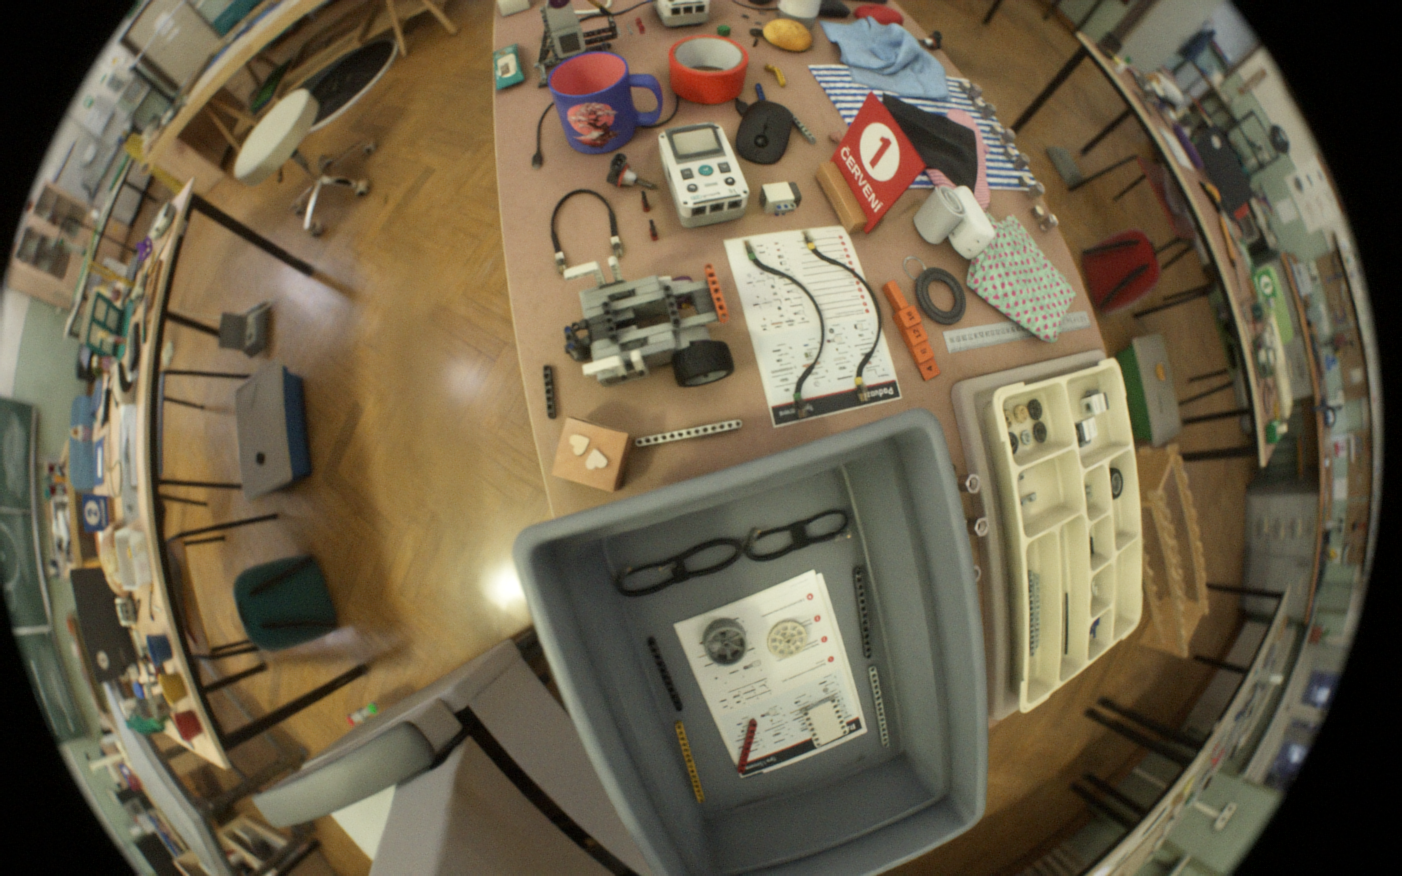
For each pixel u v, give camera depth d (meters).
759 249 0.439
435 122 1.258
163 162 0.770
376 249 1.204
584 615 0.312
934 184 0.443
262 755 0.998
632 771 0.286
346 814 0.560
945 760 0.296
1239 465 1.131
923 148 0.450
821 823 0.320
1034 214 0.445
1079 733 1.029
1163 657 1.043
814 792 0.373
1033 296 0.406
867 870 0.239
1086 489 0.395
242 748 0.992
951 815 0.262
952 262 0.441
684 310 0.433
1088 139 1.301
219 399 1.158
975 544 0.411
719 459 0.420
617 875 0.731
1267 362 0.398
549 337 0.431
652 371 0.427
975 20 1.381
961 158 0.444
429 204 1.217
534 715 0.815
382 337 1.172
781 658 0.396
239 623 1.069
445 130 1.252
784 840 0.311
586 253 0.439
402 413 1.150
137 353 0.428
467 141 1.243
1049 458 0.369
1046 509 0.399
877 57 0.475
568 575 0.315
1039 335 0.416
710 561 0.407
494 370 1.161
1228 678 0.731
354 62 1.319
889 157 0.341
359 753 0.468
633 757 0.300
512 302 0.435
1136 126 1.365
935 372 0.424
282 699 1.043
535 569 0.267
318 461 1.136
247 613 0.715
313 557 1.105
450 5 1.367
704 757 0.387
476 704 0.701
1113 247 0.979
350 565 1.106
